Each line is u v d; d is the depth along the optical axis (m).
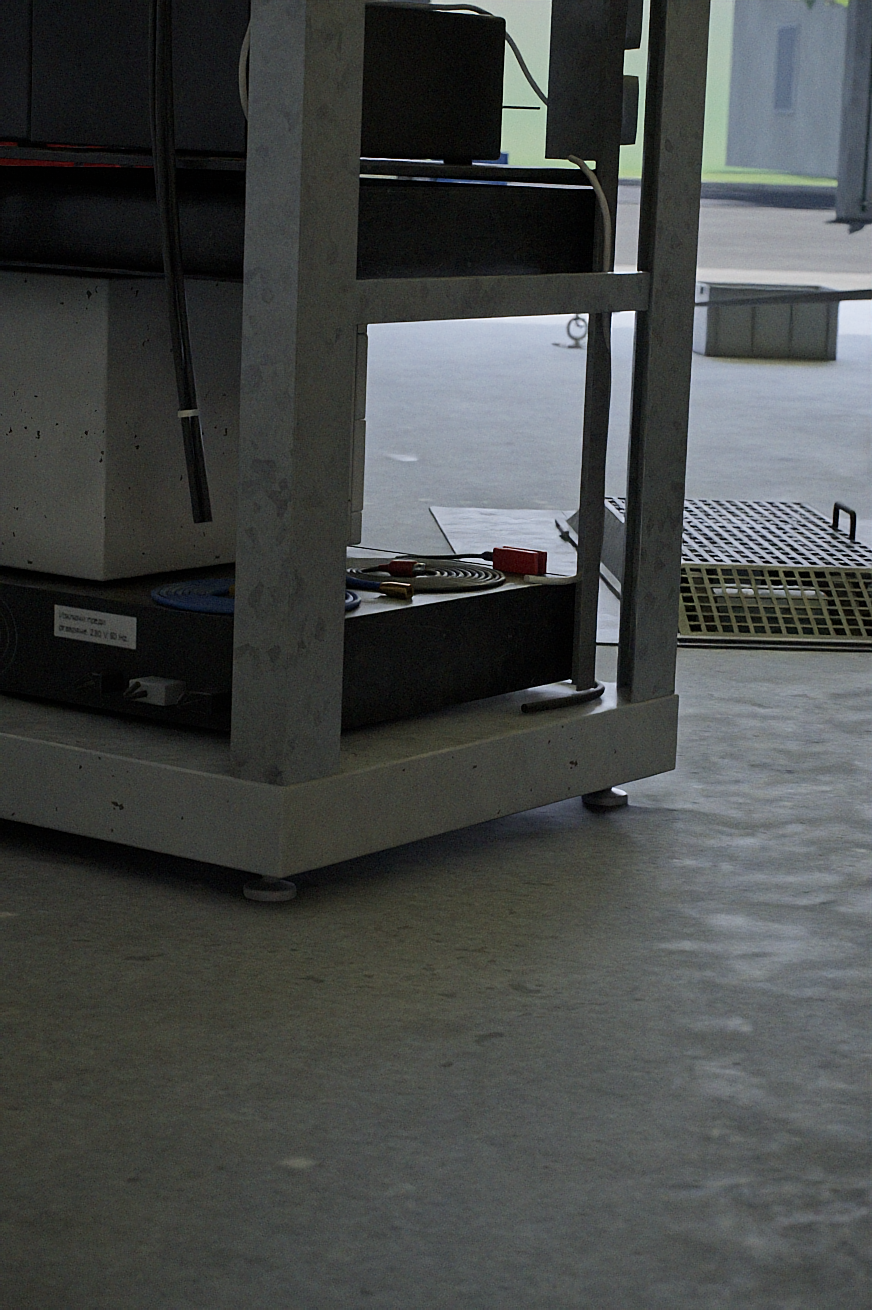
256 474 2.478
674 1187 1.906
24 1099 2.025
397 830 2.631
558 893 2.622
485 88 2.863
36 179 2.911
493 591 2.859
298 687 2.500
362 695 2.709
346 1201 1.859
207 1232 1.799
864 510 5.388
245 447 2.481
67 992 2.273
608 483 5.642
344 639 2.678
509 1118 2.025
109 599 2.726
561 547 4.735
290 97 2.415
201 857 2.553
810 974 2.401
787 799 3.028
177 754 2.609
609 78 2.850
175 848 2.568
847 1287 1.753
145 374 2.793
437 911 2.547
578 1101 2.066
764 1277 1.763
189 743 2.656
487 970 2.376
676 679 3.663
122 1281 1.719
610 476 5.756
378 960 2.392
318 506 2.490
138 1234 1.791
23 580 2.814
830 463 6.135
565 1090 2.089
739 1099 2.084
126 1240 1.781
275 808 2.501
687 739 3.305
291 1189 1.876
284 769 2.499
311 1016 2.237
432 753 2.660
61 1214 1.818
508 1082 2.101
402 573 2.925
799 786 3.090
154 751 2.617
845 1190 1.913
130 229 2.674
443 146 2.822
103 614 2.731
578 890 2.635
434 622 2.784
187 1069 2.102
